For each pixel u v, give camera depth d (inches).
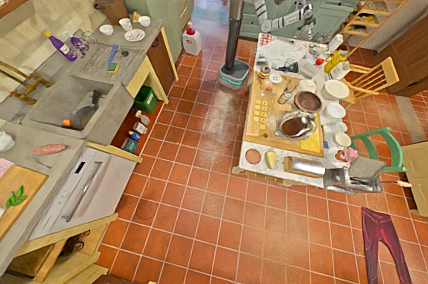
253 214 60.88
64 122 43.57
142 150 70.23
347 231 59.51
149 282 50.26
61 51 43.04
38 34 39.18
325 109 42.20
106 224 54.42
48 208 31.96
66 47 43.74
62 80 43.25
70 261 45.62
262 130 39.28
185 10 108.71
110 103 41.37
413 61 82.59
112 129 44.55
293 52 54.75
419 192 61.29
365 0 84.63
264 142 37.81
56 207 33.62
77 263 45.51
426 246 58.36
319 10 82.44
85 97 50.24
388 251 57.15
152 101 71.65
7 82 35.70
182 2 101.57
